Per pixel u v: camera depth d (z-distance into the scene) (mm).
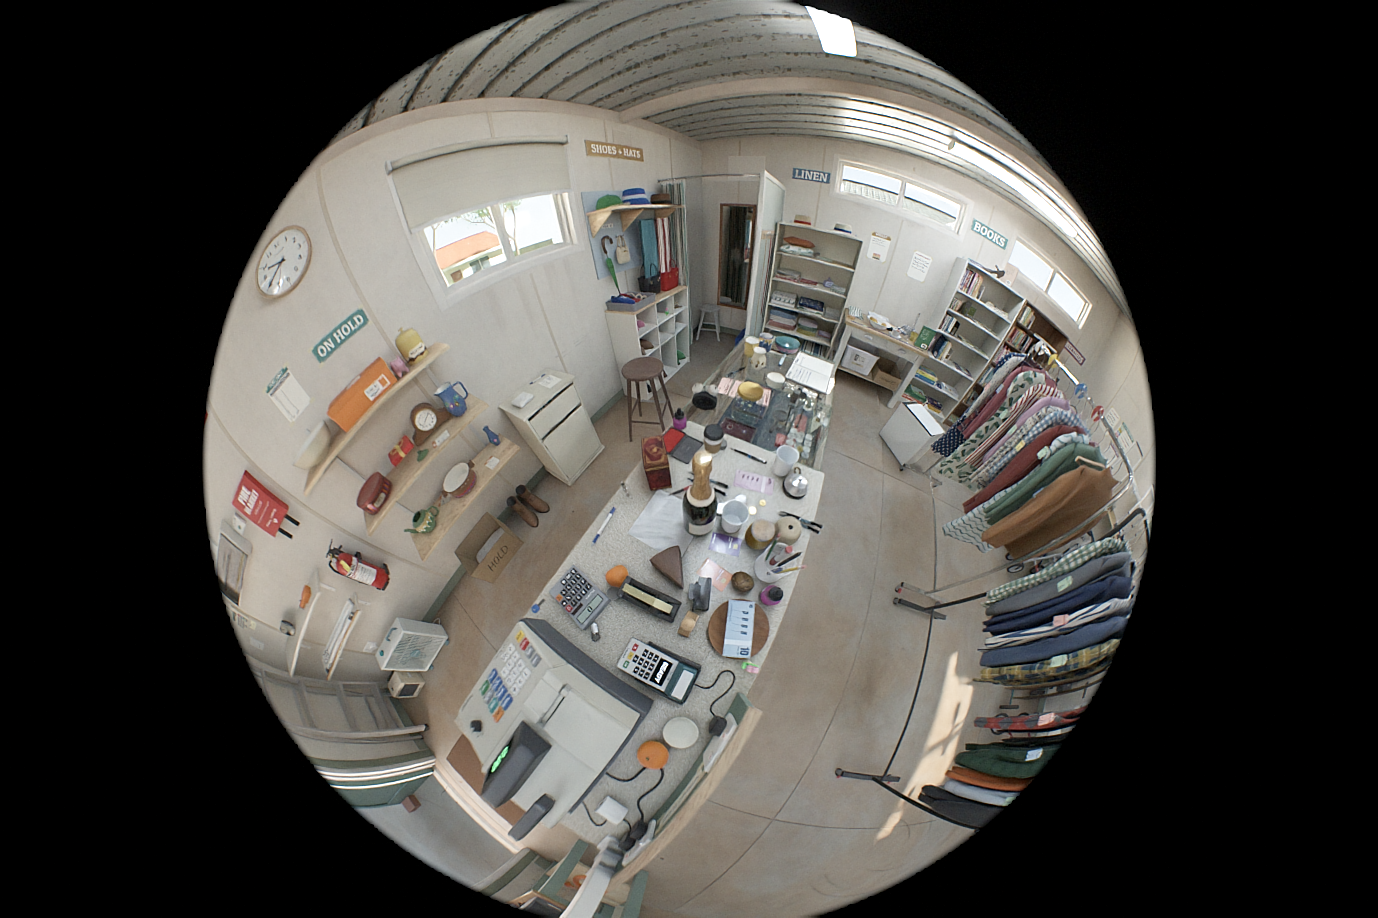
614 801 239
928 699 708
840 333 2449
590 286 1542
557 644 429
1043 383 432
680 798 225
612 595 558
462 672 973
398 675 697
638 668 438
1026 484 467
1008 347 1179
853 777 503
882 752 591
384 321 555
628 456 2020
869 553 1403
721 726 320
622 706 332
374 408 533
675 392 2503
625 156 1027
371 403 536
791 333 2528
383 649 651
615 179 1124
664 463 658
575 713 268
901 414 1726
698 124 993
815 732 791
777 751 757
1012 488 561
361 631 610
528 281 1127
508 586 1381
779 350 1229
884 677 899
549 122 515
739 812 526
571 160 779
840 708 850
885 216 1253
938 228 996
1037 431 430
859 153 887
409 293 601
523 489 1721
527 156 603
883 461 1862
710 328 3427
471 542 1402
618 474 1916
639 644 473
